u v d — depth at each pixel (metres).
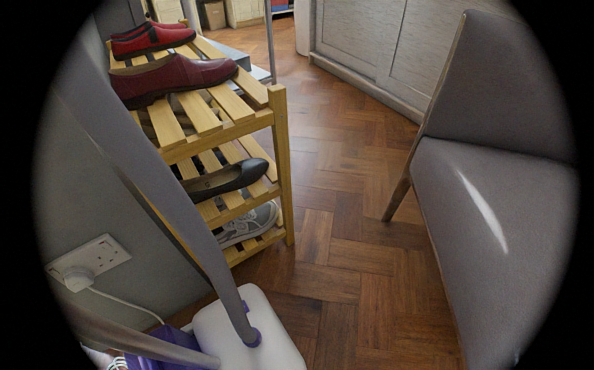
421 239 0.881
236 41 2.333
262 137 1.278
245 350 0.481
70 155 0.282
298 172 1.107
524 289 0.312
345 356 0.635
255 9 2.608
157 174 0.167
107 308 0.506
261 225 0.742
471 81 0.451
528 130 0.454
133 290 0.524
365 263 0.820
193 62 0.463
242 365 0.462
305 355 0.637
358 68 1.568
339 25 1.534
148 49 0.643
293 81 1.712
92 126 0.120
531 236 0.350
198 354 0.370
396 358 0.628
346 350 0.646
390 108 1.482
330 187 1.048
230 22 2.671
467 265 0.405
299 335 0.673
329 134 1.299
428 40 1.074
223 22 2.657
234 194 0.583
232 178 0.610
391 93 1.407
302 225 0.920
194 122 0.406
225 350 0.479
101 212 0.362
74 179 0.304
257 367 0.460
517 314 0.301
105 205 0.359
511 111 0.446
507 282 0.335
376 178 1.085
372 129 1.332
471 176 0.468
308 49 1.842
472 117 0.493
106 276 0.448
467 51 0.424
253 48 2.180
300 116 1.413
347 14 1.436
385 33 1.277
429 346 0.644
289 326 0.689
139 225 0.425
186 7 0.908
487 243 0.387
